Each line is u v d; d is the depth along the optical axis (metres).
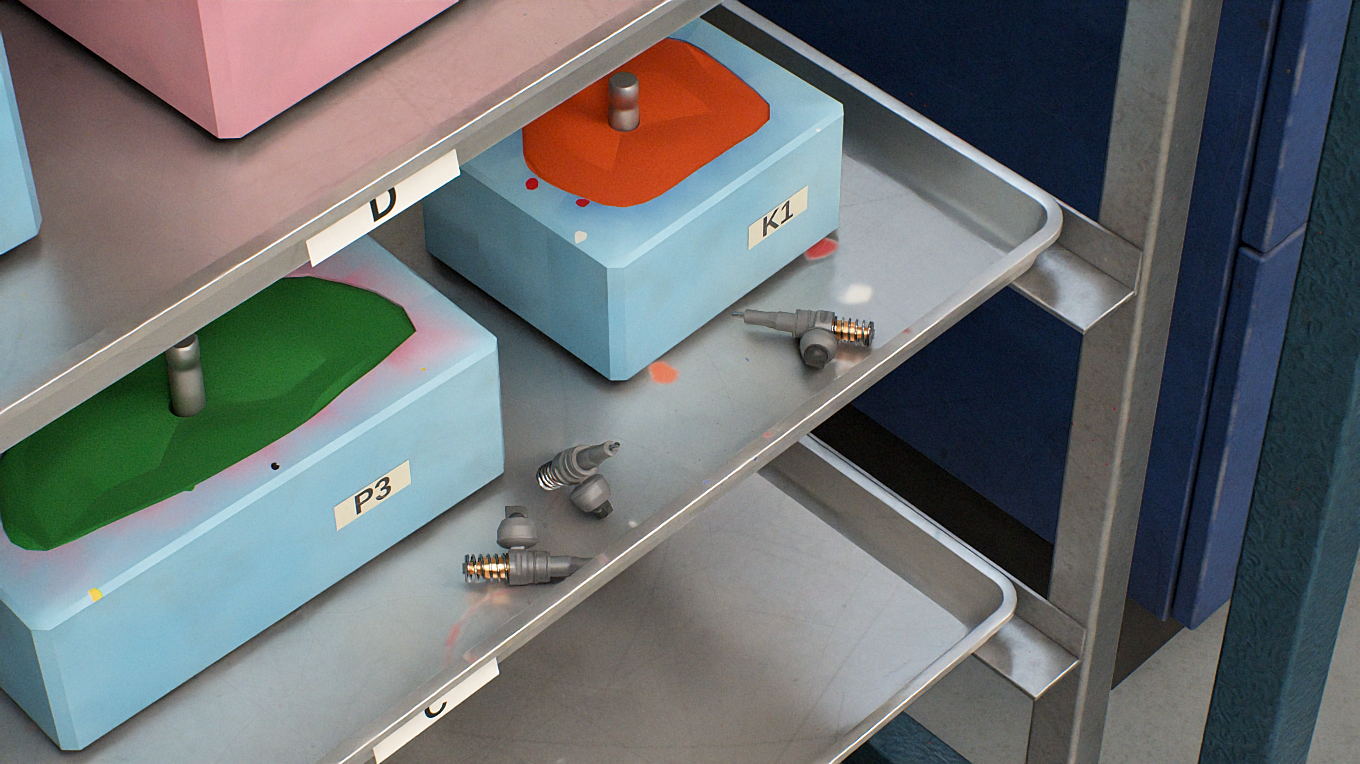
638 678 1.175
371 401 0.907
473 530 0.954
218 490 0.881
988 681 1.712
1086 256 1.044
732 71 1.026
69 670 0.862
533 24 0.808
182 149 0.772
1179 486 1.538
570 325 0.996
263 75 0.763
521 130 1.004
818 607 1.201
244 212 0.755
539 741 1.153
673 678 1.175
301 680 0.911
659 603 1.203
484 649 0.889
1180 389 1.495
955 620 1.195
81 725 0.880
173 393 0.900
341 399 0.907
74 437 0.896
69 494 0.880
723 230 0.992
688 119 1.008
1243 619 1.190
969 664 1.721
